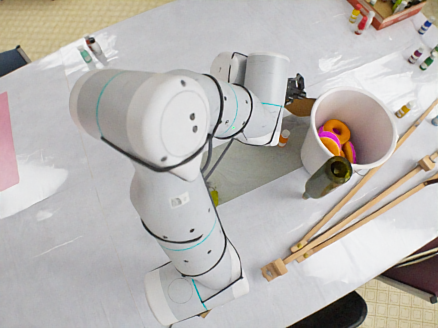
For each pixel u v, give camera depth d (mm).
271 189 1021
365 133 947
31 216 1026
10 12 2503
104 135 319
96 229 1001
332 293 891
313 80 1167
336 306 937
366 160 922
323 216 979
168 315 517
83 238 991
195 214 375
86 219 1014
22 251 982
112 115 289
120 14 2365
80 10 2425
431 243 1175
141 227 997
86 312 903
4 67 1349
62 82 1231
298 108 1034
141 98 266
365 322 1480
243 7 1331
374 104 845
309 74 1179
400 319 1470
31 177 1081
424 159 926
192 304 519
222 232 479
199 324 881
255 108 534
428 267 1028
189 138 305
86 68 1250
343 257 928
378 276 1108
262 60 600
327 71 1182
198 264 440
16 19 2458
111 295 921
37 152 1118
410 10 1220
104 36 1313
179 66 1221
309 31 1263
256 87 612
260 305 892
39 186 1067
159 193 335
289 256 892
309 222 975
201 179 379
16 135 1152
